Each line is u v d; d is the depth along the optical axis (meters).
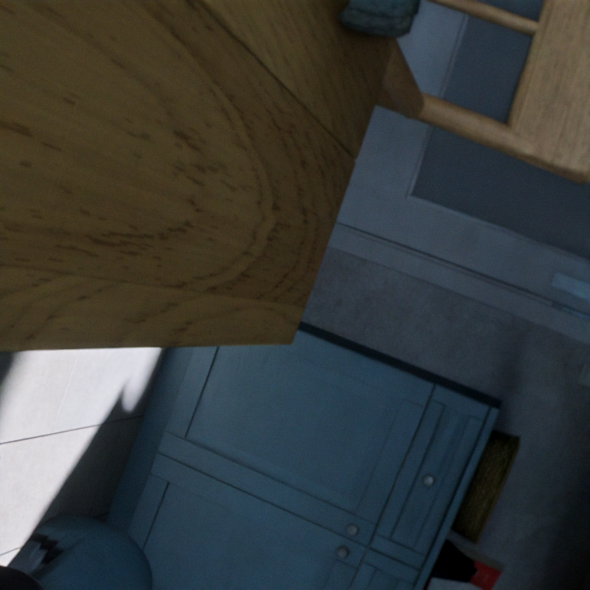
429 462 2.190
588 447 2.315
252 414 2.396
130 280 0.272
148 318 0.295
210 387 2.450
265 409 2.380
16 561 0.099
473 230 2.442
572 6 0.636
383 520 2.244
